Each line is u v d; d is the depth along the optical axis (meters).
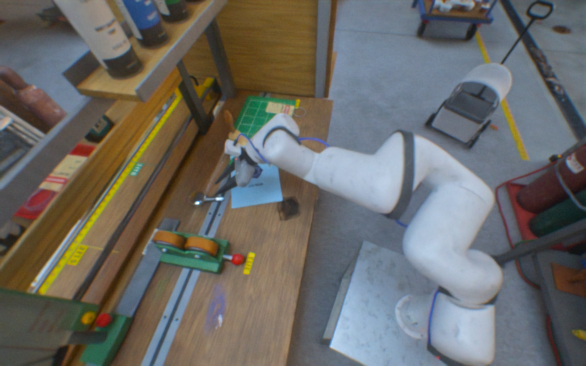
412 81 2.520
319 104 1.037
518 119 2.205
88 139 0.620
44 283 0.693
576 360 1.052
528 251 1.300
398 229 1.649
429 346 0.477
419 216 0.371
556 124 2.167
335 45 2.907
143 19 0.489
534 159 1.959
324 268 1.516
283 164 0.536
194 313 0.615
